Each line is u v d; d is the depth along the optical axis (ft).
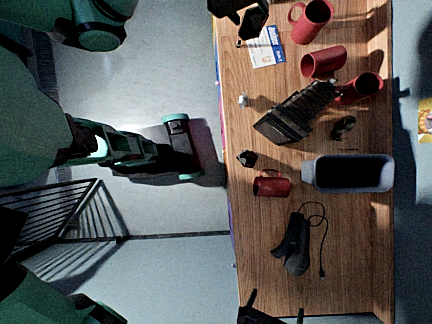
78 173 5.158
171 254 4.121
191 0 4.754
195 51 4.861
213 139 5.055
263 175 2.170
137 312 2.567
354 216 2.206
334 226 2.218
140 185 5.177
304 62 2.013
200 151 5.086
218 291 2.882
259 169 2.164
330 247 2.241
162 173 4.582
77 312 1.005
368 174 1.901
